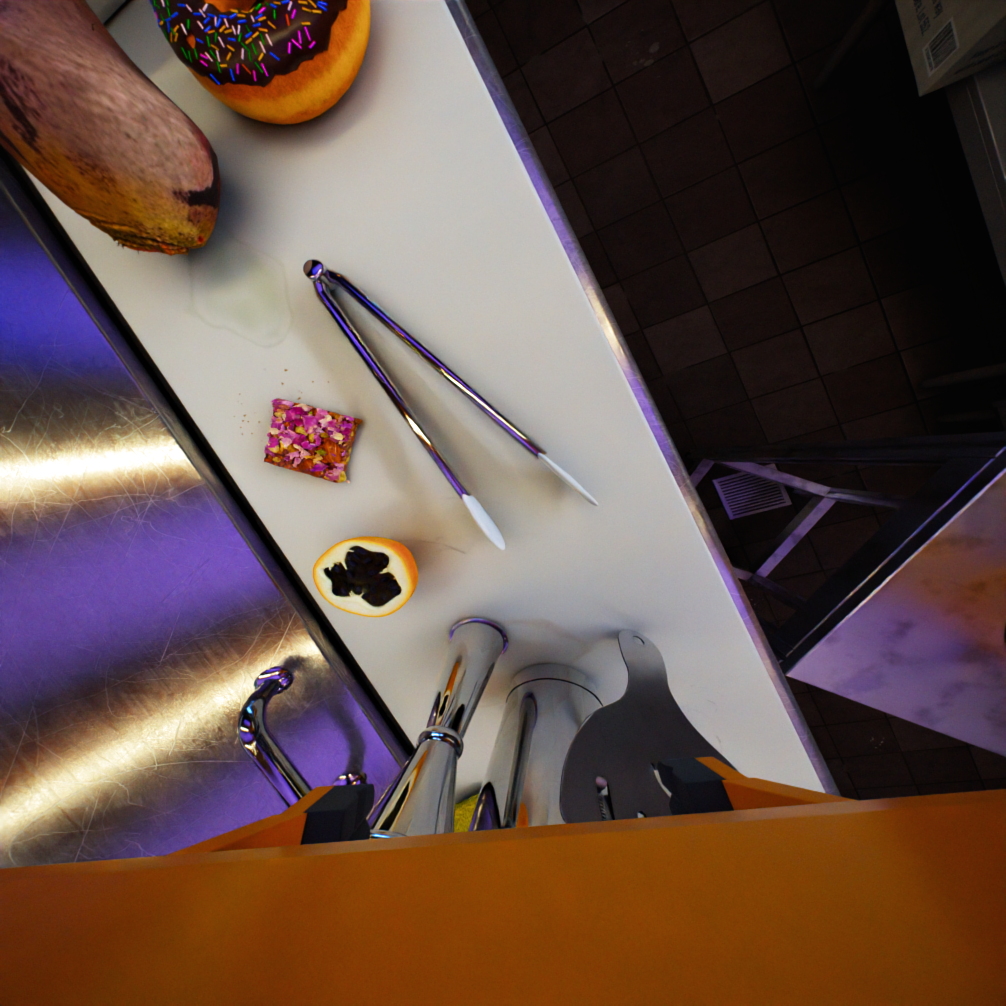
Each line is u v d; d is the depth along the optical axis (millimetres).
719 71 800
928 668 350
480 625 205
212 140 172
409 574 173
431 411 186
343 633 233
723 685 196
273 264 181
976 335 836
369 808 74
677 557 182
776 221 848
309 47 133
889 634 348
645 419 170
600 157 877
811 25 757
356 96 157
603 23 814
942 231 801
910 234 812
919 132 770
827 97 780
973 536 315
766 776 205
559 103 864
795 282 871
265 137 167
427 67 149
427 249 167
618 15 806
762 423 959
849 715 1120
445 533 202
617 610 195
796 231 846
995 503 306
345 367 188
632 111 844
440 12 144
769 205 843
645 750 123
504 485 189
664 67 814
